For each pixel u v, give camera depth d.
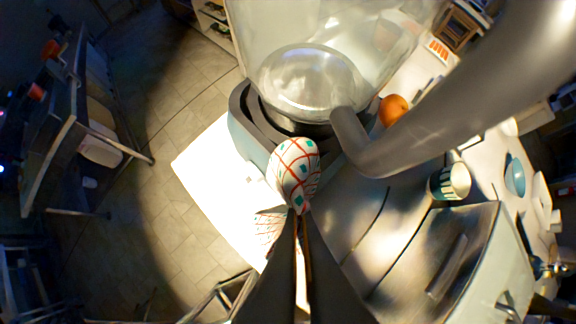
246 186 0.351
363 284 0.295
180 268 1.045
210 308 0.961
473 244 0.156
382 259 0.311
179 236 1.121
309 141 0.154
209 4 1.289
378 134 0.393
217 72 1.555
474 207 0.201
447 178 0.272
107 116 1.033
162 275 1.008
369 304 0.249
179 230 1.135
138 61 1.652
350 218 0.337
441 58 0.496
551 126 1.245
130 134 1.169
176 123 1.389
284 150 0.158
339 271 0.057
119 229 1.080
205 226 1.159
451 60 0.521
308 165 0.140
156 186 1.222
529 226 0.300
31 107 0.333
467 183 0.269
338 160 0.213
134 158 1.281
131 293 0.903
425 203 0.346
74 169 1.113
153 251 1.062
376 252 0.316
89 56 1.067
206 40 1.712
